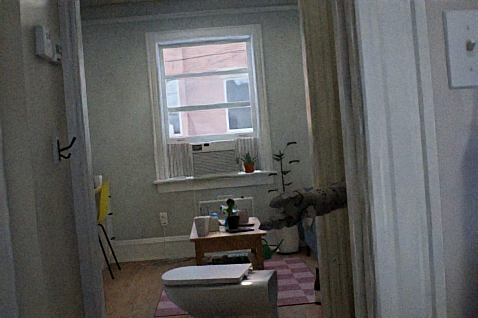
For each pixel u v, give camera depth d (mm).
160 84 6671
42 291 2313
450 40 992
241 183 6686
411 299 987
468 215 1005
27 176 2301
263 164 6689
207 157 6583
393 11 976
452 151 1002
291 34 6687
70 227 2837
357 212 1036
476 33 994
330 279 3007
